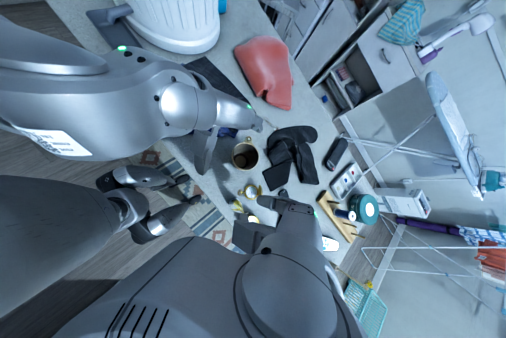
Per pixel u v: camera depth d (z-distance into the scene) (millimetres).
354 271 1676
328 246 407
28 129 51
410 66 981
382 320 1400
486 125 1072
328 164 447
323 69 1614
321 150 470
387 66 1066
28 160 815
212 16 304
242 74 391
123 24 287
